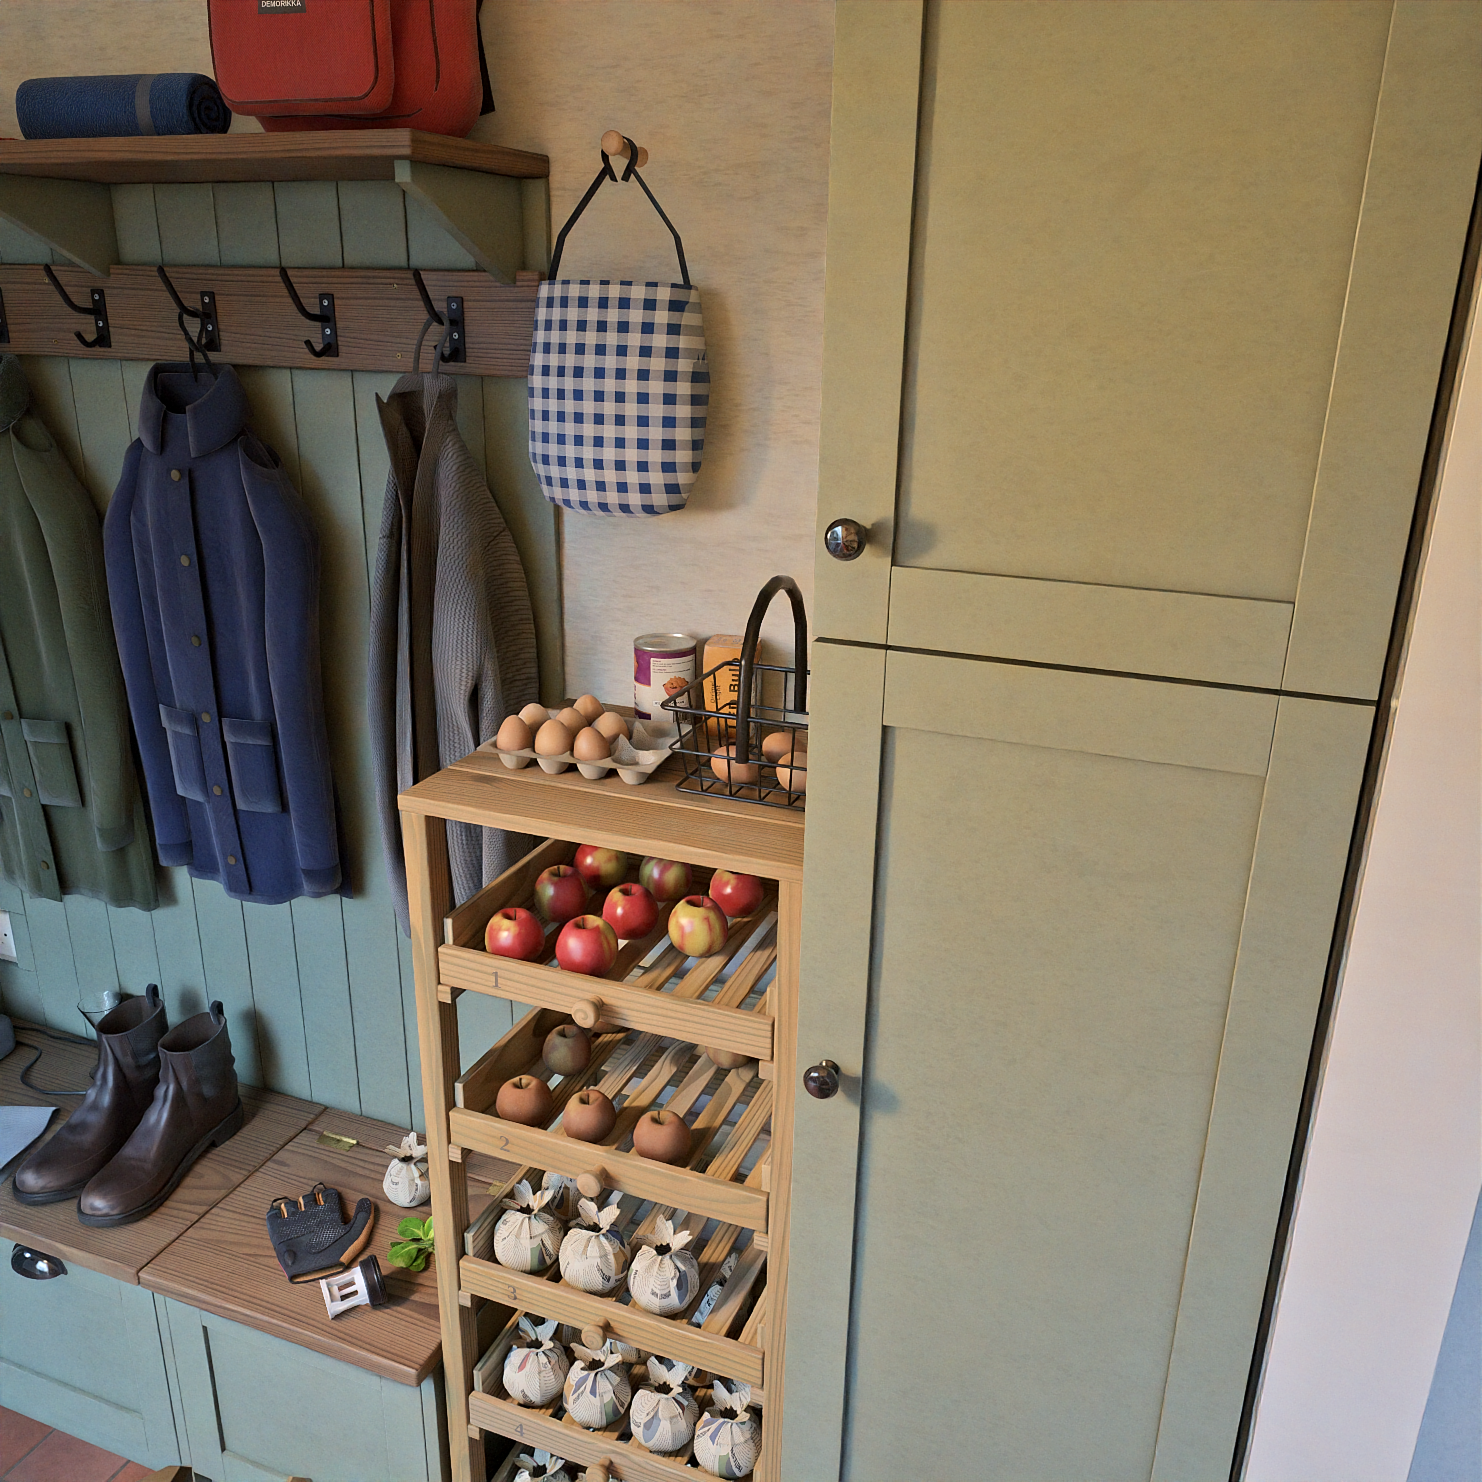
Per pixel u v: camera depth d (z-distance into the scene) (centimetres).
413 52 131.6
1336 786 95.6
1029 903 108.4
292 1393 172.5
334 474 168.5
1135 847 103.5
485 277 149.8
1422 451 86.9
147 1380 182.8
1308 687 94.2
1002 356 95.8
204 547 166.8
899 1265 124.9
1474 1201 101.7
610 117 142.5
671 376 138.1
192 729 176.4
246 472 161.0
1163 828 102.2
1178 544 95.2
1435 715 92.0
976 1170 118.4
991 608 101.1
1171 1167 111.0
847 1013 117.4
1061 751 103.3
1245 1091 105.5
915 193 94.5
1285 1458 115.2
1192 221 88.5
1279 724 95.7
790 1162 130.5
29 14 166.1
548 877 150.7
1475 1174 101.0
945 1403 128.0
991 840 107.9
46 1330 190.0
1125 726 100.0
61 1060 216.5
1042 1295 119.9
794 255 139.7
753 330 143.9
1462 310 87.9
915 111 92.1
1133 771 101.7
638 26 138.4
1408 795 94.3
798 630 142.7
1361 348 86.4
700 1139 147.8
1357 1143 103.8
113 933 212.5
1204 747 98.3
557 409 141.4
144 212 166.9
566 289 138.3
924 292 96.4
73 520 175.2
